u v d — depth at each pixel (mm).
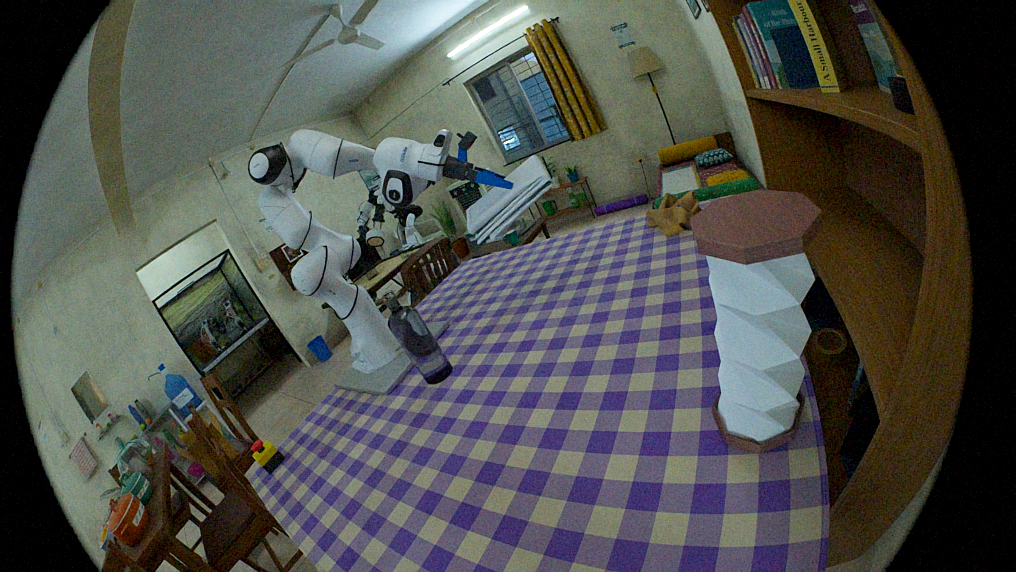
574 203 3719
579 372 583
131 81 906
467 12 2976
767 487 245
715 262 263
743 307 237
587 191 3729
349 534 444
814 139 565
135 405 1882
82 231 1501
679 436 372
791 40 352
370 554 395
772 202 228
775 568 166
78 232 1434
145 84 1057
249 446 1429
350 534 443
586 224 3566
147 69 960
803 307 715
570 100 3062
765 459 274
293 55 2130
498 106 3706
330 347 3868
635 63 2461
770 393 262
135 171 1756
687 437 364
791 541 177
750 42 468
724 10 511
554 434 484
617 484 359
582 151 3484
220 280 3956
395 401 773
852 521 245
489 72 3480
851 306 330
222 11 1069
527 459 463
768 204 229
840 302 351
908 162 230
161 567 1106
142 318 2106
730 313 259
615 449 407
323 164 763
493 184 741
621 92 2913
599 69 2870
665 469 342
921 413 129
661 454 364
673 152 2524
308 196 3862
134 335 2009
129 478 688
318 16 1794
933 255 91
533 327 794
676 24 2234
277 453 722
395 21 2513
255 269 3225
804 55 353
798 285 206
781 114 589
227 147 2911
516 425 538
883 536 195
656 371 492
